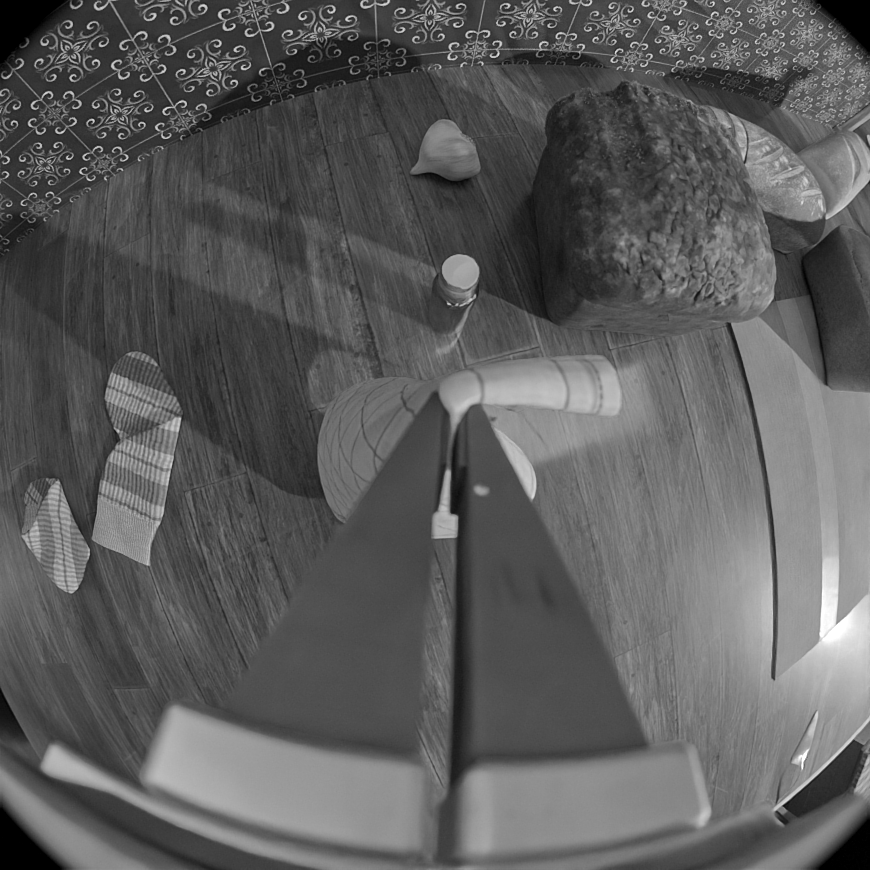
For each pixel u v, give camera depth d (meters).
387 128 0.369
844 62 0.238
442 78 0.377
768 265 0.226
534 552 0.064
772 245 0.392
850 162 0.289
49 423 0.329
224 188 0.354
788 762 0.380
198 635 0.335
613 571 0.367
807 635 0.381
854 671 0.396
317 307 0.357
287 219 0.358
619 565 0.367
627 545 0.368
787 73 0.330
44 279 0.333
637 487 0.371
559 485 0.366
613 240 0.224
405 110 0.372
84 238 0.339
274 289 0.355
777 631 0.377
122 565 0.332
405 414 0.143
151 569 0.335
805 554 0.383
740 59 0.332
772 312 0.391
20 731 0.440
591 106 0.222
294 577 0.346
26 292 0.330
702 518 0.376
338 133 0.365
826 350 0.383
